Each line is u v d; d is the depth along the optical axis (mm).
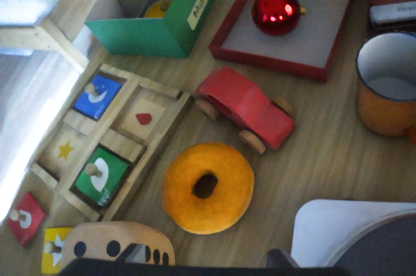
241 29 472
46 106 1708
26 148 1619
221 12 506
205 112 404
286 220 339
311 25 437
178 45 459
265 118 360
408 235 244
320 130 371
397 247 243
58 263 387
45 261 395
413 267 232
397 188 315
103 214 404
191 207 340
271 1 393
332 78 394
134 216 396
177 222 345
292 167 362
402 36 304
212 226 330
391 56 335
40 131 1636
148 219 389
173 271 100
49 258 395
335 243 277
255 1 410
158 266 103
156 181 408
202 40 490
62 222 426
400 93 355
